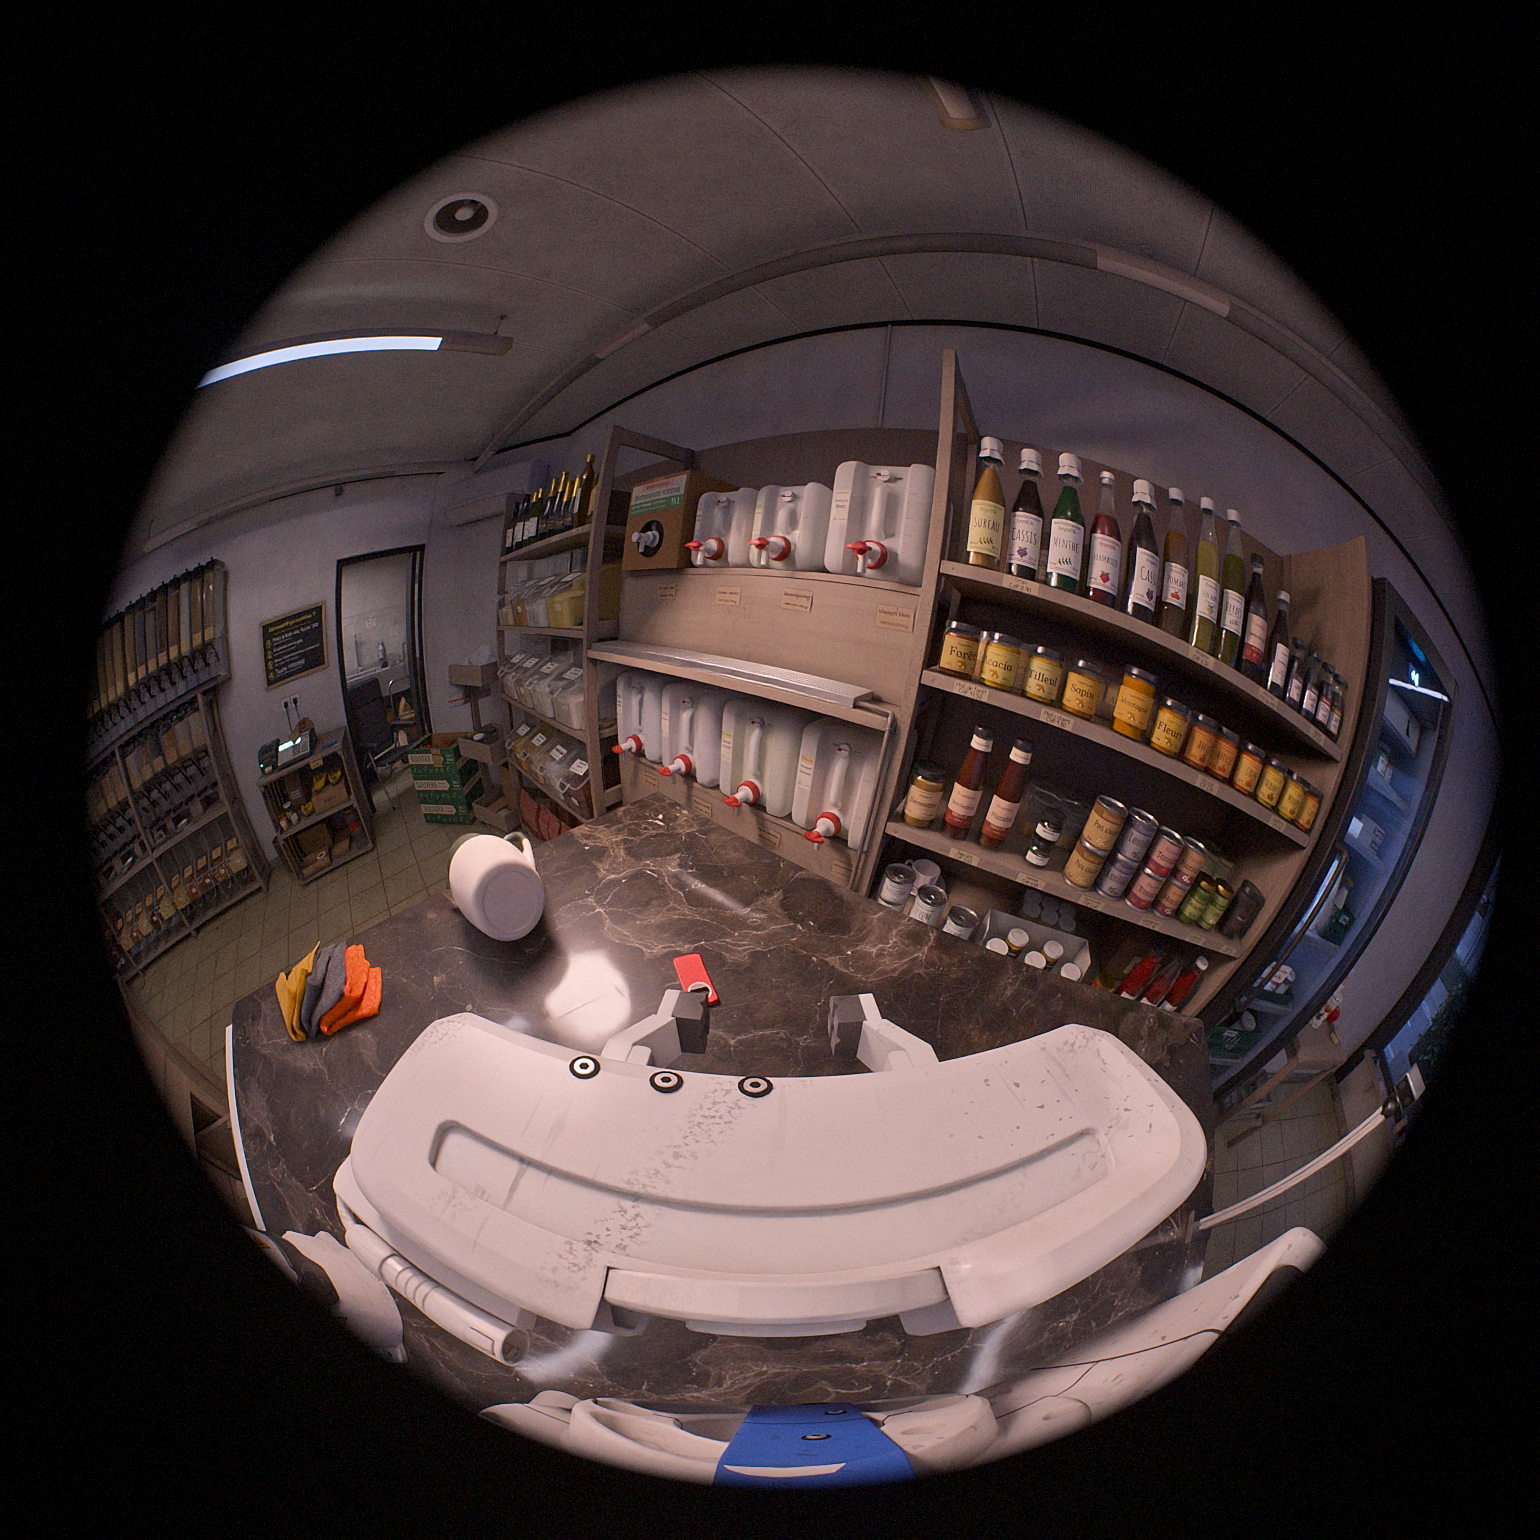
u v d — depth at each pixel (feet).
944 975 1.840
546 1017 1.264
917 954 1.981
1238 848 1.674
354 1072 0.442
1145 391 1.040
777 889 2.386
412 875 4.696
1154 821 1.702
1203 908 1.443
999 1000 1.659
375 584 7.035
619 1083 0.208
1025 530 1.581
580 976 1.531
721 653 3.294
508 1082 0.168
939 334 1.818
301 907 2.454
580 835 2.540
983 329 1.562
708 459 3.544
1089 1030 0.236
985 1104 0.190
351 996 0.680
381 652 8.313
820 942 2.023
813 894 2.382
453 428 2.707
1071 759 2.816
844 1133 0.183
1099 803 1.839
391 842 5.156
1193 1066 0.862
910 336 1.966
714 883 2.354
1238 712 1.693
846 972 1.843
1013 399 1.903
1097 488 1.855
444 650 6.192
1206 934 1.424
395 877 4.449
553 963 1.547
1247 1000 0.960
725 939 1.957
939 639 3.132
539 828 6.214
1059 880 2.054
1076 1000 1.582
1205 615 1.099
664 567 3.176
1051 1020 1.487
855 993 1.721
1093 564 1.438
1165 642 1.280
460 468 3.771
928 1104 0.202
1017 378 1.749
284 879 2.509
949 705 3.280
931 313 1.584
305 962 0.579
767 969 1.812
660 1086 0.213
